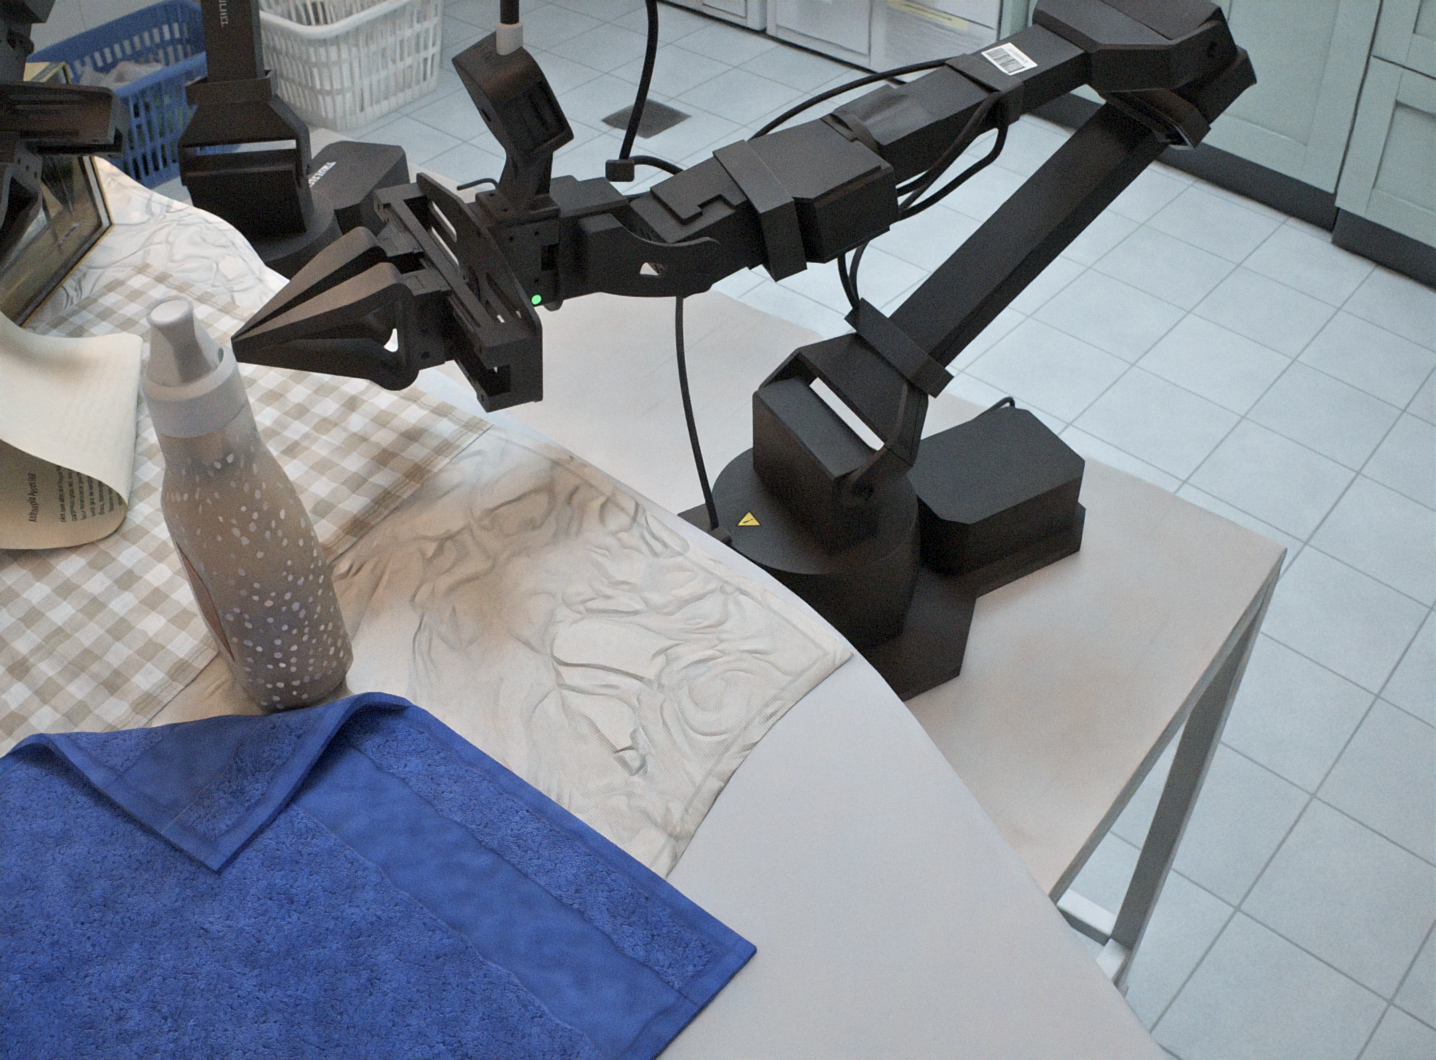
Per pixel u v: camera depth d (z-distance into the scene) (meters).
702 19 3.226
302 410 0.727
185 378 0.481
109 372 0.714
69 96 0.660
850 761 0.562
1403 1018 1.398
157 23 2.836
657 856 0.529
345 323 0.587
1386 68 2.196
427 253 0.619
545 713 0.581
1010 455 0.917
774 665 0.598
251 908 0.507
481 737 0.572
